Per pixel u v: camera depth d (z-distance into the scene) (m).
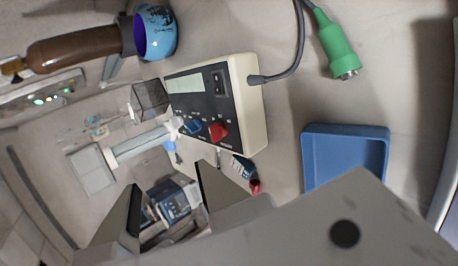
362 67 0.126
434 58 0.081
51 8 0.277
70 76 0.815
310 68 0.163
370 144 0.144
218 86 0.194
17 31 0.270
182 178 2.788
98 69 1.095
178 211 2.507
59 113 2.058
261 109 0.216
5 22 0.217
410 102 0.107
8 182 1.561
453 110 0.079
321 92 0.165
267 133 0.243
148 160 3.189
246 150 0.216
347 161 0.169
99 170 2.526
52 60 0.259
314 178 0.208
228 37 0.220
